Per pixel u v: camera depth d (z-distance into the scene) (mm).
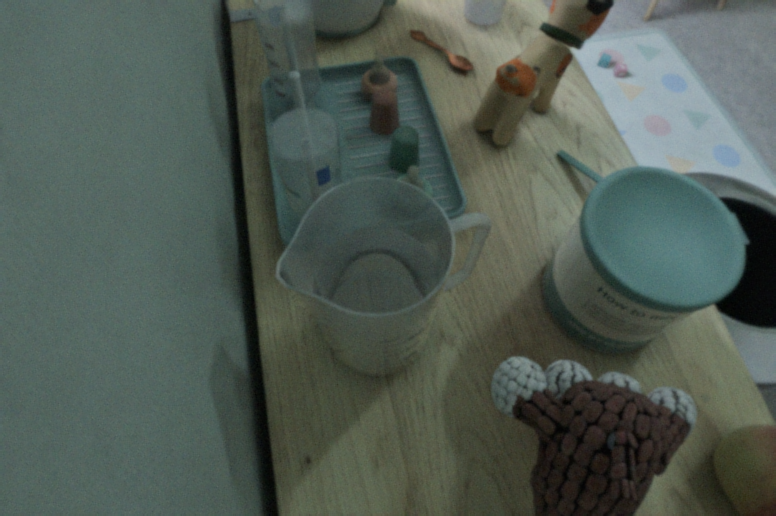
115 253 229
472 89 622
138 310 243
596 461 283
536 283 497
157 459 230
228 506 323
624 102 1830
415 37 665
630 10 2104
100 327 201
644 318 379
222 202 496
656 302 349
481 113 563
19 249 156
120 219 241
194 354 318
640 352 464
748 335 745
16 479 133
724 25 2073
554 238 521
